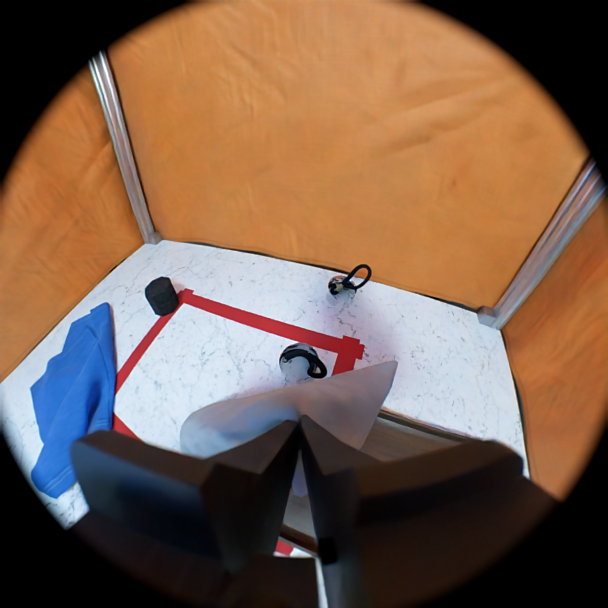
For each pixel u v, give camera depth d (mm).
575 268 146
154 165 333
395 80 152
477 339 291
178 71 188
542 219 178
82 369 193
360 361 271
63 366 207
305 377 254
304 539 121
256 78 191
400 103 171
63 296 283
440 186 225
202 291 354
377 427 205
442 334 300
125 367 239
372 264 361
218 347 278
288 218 353
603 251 107
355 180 276
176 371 247
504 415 194
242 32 141
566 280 160
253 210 371
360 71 157
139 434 179
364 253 354
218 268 399
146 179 372
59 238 247
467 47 95
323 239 368
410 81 146
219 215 394
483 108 131
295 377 254
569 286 153
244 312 323
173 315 313
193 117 253
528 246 213
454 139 173
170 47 158
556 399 142
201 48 159
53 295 260
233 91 208
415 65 130
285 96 203
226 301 338
